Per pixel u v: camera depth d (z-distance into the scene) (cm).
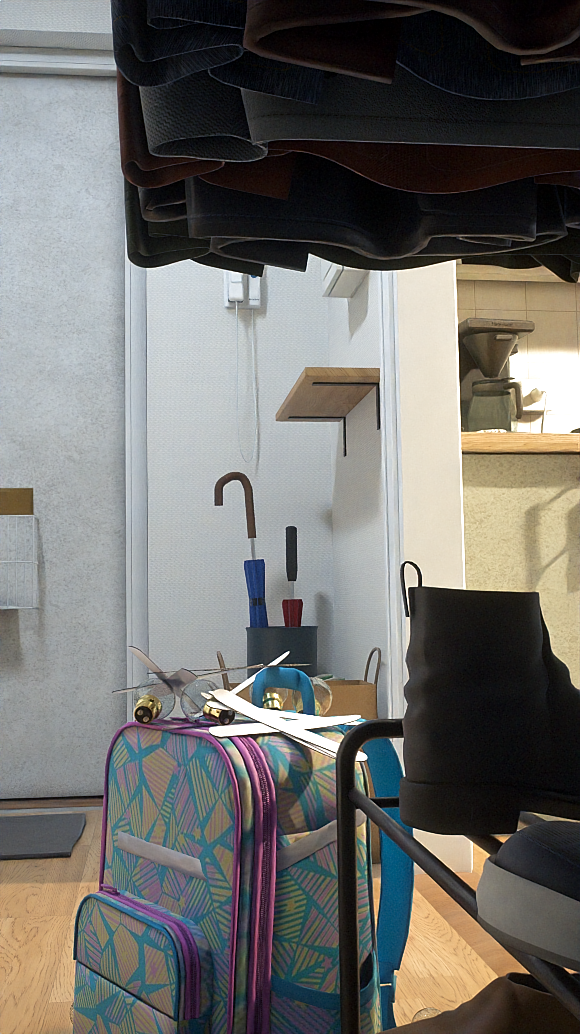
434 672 77.3
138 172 78.5
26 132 310.5
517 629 77.8
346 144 77.0
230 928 99.4
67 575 301.9
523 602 78.1
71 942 171.0
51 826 259.5
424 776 77.5
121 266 310.8
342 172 83.7
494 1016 87.4
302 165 80.2
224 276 298.8
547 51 55.3
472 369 285.5
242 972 98.8
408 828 117.5
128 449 302.4
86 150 312.3
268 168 79.9
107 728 299.9
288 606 282.0
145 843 112.7
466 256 96.2
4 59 306.8
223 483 276.1
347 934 96.1
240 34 60.2
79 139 312.3
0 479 301.7
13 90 311.0
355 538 264.7
